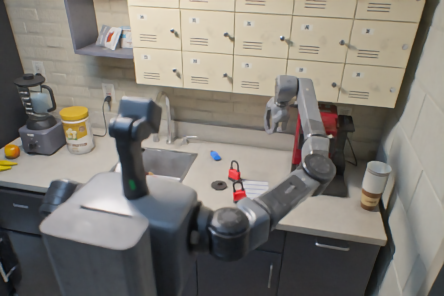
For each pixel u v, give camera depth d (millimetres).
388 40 1351
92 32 1778
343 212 1494
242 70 1528
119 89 1989
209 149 1931
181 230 782
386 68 1404
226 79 1564
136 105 785
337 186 1604
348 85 1468
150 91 1954
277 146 1941
